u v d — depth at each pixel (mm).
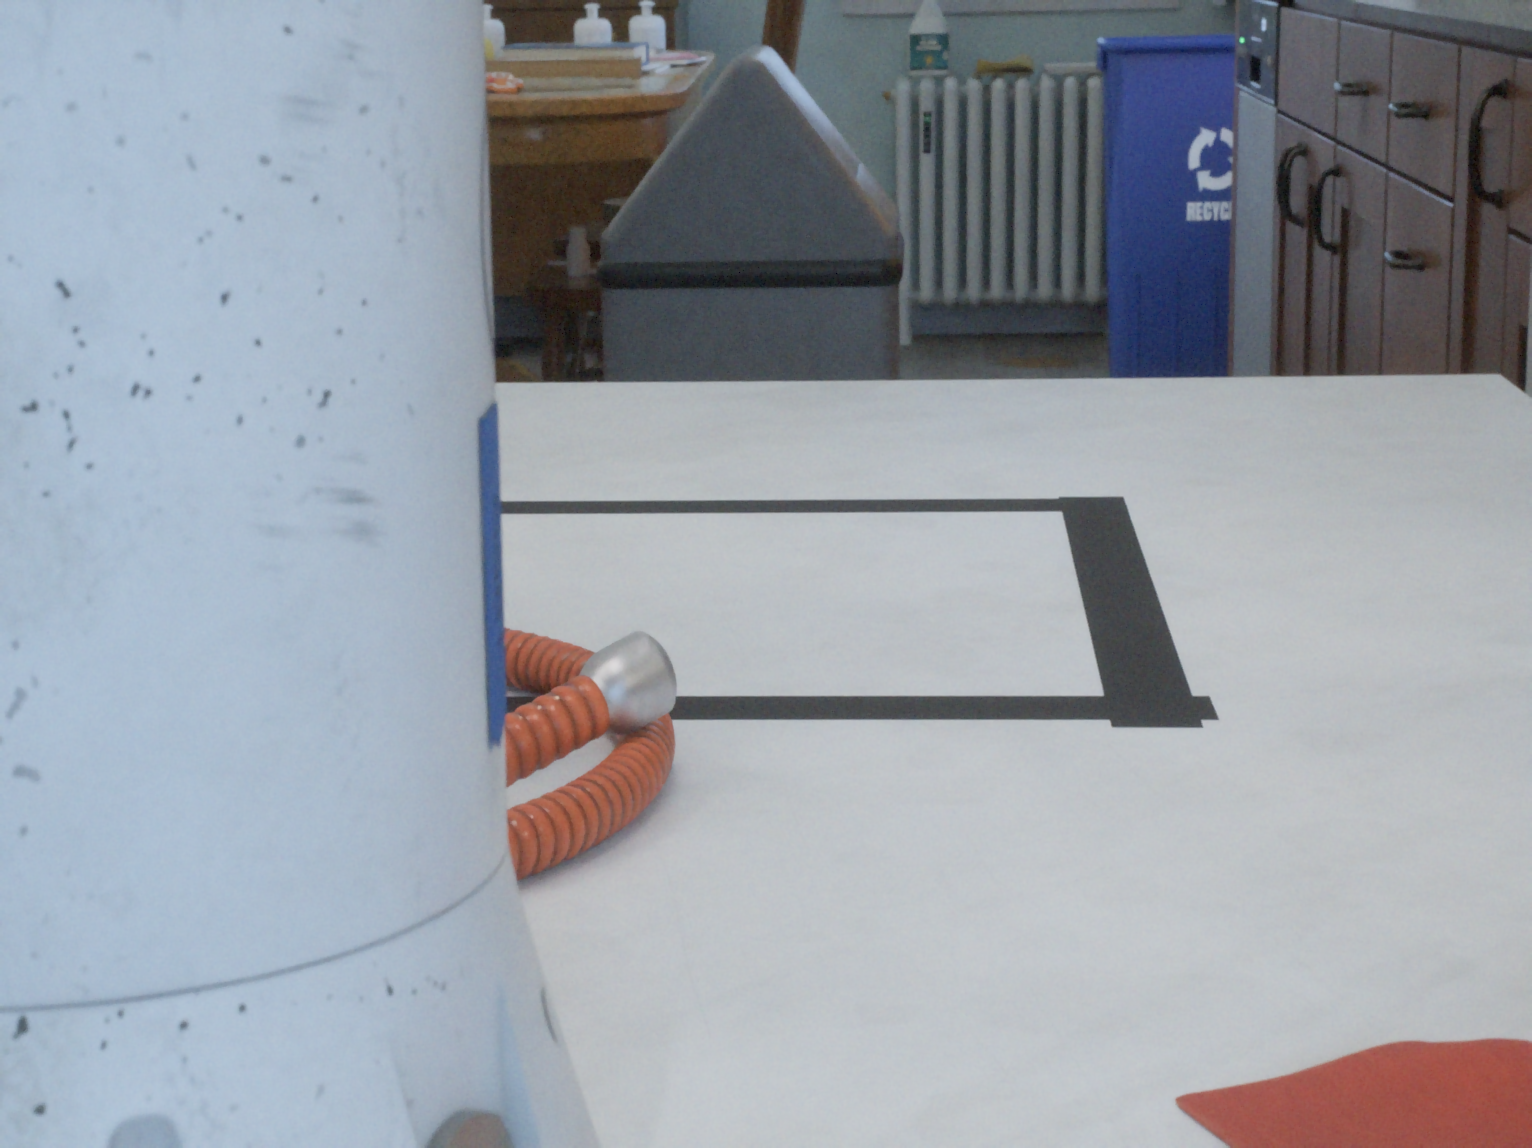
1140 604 1025
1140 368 6368
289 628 358
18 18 334
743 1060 616
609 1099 597
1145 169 6278
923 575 1079
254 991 362
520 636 917
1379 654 952
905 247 7675
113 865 353
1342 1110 584
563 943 689
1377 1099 587
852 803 796
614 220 3507
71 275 340
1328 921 698
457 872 387
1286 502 1205
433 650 378
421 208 369
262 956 362
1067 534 1147
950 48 7805
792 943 686
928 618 1011
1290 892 719
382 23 359
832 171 3469
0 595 345
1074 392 1503
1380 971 665
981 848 756
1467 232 3035
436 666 379
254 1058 362
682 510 1208
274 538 355
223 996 360
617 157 4534
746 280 3490
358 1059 370
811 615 1018
